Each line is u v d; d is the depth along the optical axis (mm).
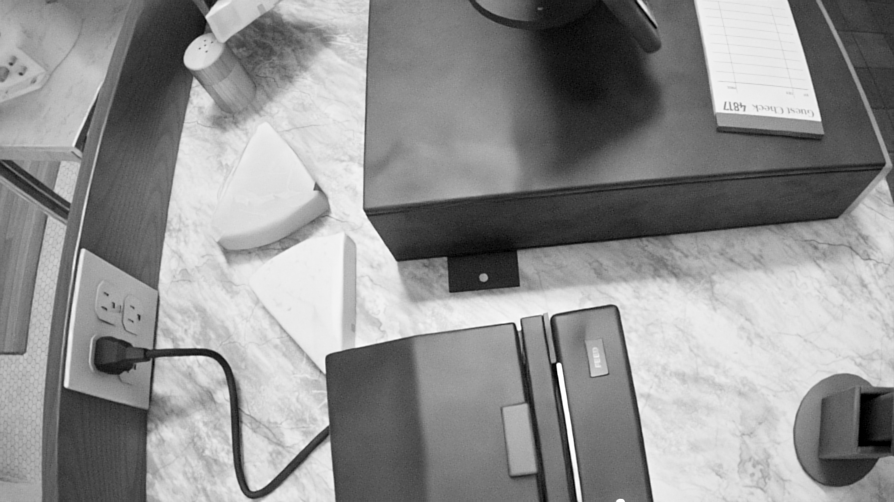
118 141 491
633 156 400
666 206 430
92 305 433
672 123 405
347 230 535
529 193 403
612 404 326
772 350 440
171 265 551
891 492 375
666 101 412
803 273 457
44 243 1747
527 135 418
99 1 818
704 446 423
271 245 541
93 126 472
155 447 487
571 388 333
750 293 460
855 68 1533
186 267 548
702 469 417
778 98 394
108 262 467
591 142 409
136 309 494
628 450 315
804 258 462
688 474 418
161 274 549
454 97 439
